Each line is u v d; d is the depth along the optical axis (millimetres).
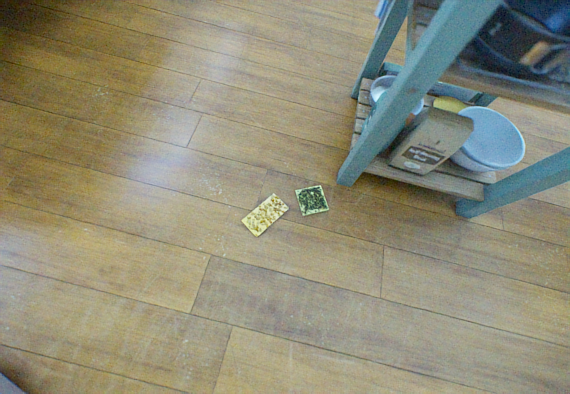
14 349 629
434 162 730
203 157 901
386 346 721
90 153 861
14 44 1014
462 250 864
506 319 787
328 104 1065
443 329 756
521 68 436
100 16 1129
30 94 929
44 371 619
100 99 953
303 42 1205
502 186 749
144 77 1018
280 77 1098
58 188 802
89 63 1016
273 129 983
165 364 650
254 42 1169
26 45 1019
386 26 805
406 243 853
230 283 744
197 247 775
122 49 1065
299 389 659
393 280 798
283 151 947
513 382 719
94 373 627
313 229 838
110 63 1028
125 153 875
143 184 837
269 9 1278
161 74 1033
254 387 650
